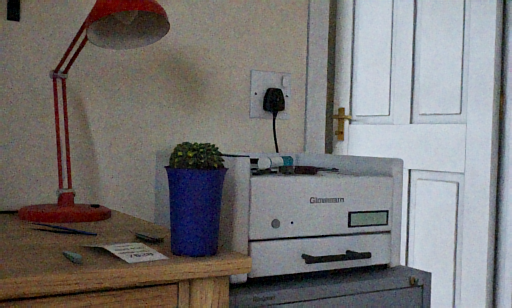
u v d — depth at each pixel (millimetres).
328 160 1398
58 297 754
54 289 713
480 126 2241
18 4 1248
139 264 778
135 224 1129
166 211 1287
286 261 1095
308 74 1619
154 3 998
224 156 1080
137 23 1090
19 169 1272
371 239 1194
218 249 899
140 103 1400
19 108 1268
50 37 1295
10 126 1260
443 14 2395
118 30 1086
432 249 2424
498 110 2217
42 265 756
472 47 2274
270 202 1076
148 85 1409
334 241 1148
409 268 1258
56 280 714
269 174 1148
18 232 1000
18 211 1168
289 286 1073
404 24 2555
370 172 1278
